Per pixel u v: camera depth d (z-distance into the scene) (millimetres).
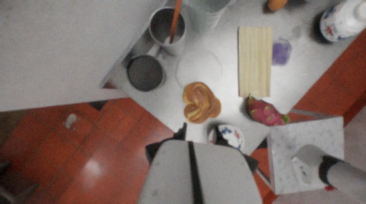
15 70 180
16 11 144
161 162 118
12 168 1395
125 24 290
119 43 316
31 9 152
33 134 1357
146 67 366
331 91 1317
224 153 140
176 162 117
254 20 436
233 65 450
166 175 103
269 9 432
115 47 314
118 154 1378
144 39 370
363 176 438
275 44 443
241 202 86
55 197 1425
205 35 440
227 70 451
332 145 656
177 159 121
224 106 463
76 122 1345
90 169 1394
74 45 225
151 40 406
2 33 146
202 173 106
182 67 450
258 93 450
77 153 1377
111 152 1376
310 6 432
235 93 459
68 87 277
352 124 1216
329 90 1316
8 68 172
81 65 267
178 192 88
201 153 134
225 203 83
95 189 1416
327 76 1303
